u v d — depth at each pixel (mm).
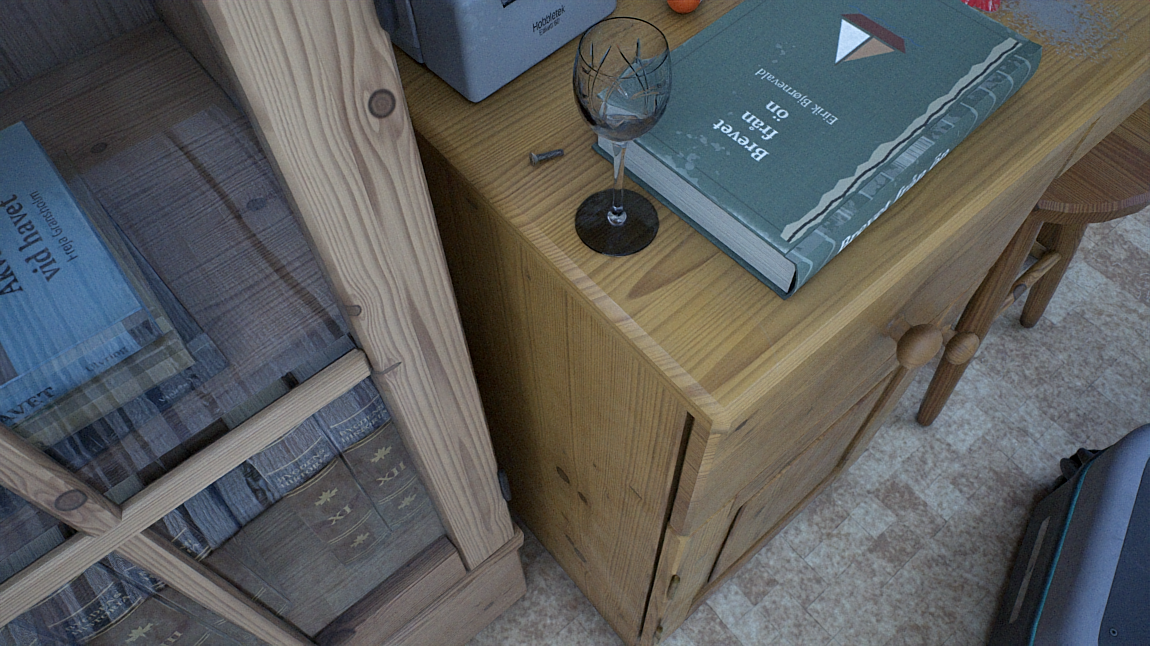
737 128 450
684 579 740
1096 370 1245
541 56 512
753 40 484
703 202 439
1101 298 1309
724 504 622
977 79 468
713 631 1059
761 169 435
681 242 451
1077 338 1273
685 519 570
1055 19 539
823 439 756
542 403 684
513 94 508
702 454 476
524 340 619
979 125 494
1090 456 1067
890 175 433
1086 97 505
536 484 902
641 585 784
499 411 835
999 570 1097
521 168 478
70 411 386
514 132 492
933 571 1096
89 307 381
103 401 391
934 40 484
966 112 455
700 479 507
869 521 1130
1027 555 1034
